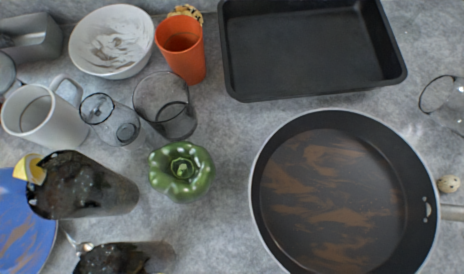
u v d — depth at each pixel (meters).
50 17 0.443
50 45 0.439
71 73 0.457
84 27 0.422
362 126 0.379
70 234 0.368
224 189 0.382
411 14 0.476
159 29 0.362
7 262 0.348
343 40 0.458
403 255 0.327
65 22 0.488
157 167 0.318
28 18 0.449
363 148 0.390
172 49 0.413
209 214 0.372
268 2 0.454
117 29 0.454
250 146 0.402
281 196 0.372
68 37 0.484
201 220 0.369
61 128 0.354
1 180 0.378
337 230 0.354
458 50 0.447
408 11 0.478
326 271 0.338
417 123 0.406
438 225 0.311
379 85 0.379
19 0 0.428
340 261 0.342
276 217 0.362
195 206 0.376
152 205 0.378
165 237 0.363
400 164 0.368
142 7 0.470
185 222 0.369
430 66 0.438
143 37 0.452
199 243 0.359
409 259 0.316
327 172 0.380
